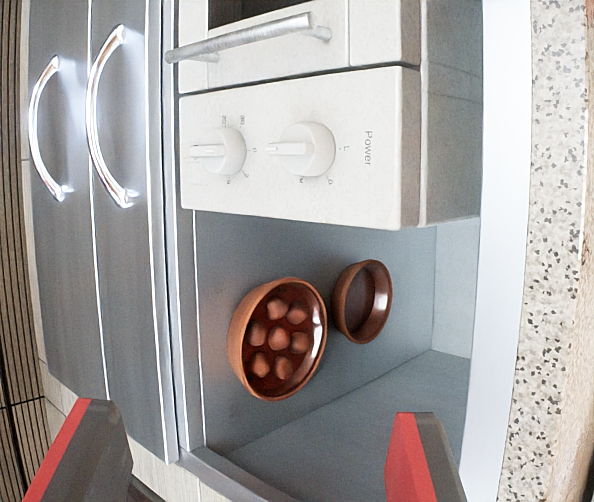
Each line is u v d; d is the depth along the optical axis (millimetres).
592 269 272
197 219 557
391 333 871
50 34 677
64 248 706
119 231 583
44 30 693
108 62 562
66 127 659
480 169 433
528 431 275
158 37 512
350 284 760
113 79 557
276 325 639
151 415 589
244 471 546
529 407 273
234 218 595
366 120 356
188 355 568
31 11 728
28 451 926
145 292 558
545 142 251
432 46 356
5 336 880
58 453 84
